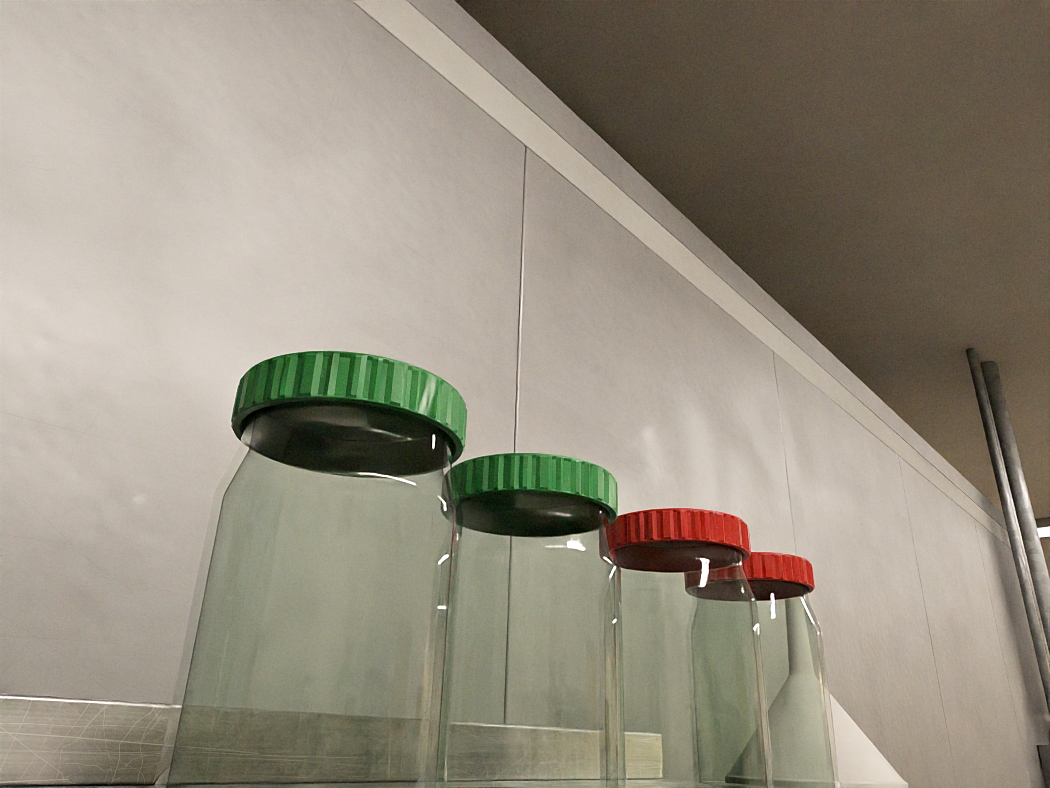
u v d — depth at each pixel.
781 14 1.214
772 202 1.627
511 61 0.773
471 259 0.644
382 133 0.599
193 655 0.230
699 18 1.225
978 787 1.341
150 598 0.383
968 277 1.859
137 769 0.354
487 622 0.553
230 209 0.476
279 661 0.426
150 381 0.411
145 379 0.409
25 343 0.369
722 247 1.777
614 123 1.435
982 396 2.113
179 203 0.450
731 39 1.259
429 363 0.575
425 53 0.668
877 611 1.178
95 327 0.396
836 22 1.225
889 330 2.099
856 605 1.117
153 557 0.389
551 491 0.310
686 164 1.530
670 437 0.825
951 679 1.382
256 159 0.501
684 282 0.950
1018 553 1.937
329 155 0.551
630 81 1.344
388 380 0.239
